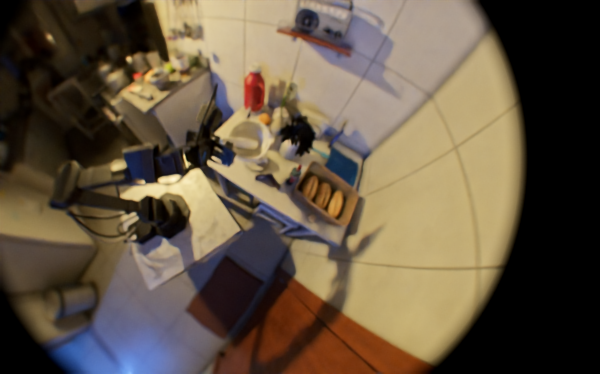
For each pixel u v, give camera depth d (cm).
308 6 33.5
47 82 113.6
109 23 104.5
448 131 22.6
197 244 52.6
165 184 26.5
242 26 57.7
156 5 66.1
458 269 9.6
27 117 80.4
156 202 48.0
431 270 14.4
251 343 50.9
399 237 27.2
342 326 23.4
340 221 50.6
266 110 86.6
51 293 41.2
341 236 51.0
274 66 66.9
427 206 22.9
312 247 75.3
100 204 29.7
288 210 57.1
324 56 49.8
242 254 109.0
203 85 96.2
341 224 45.3
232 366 43.3
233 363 45.1
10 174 44.2
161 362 55.2
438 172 23.0
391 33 28.9
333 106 64.4
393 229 30.7
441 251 14.4
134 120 103.3
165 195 61.4
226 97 106.9
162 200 53.1
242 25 57.3
